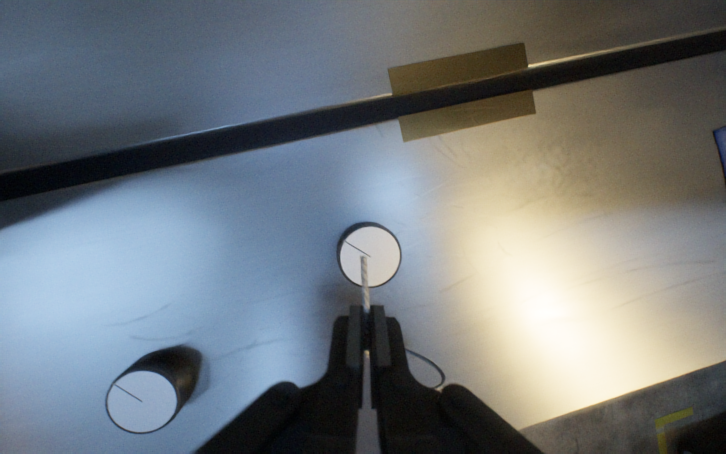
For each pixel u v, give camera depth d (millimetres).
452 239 227
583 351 248
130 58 193
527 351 241
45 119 189
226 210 206
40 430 201
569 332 245
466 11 217
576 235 240
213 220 205
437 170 222
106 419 206
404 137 217
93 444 206
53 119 190
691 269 255
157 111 197
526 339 241
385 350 101
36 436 201
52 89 189
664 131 243
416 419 77
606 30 231
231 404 215
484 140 225
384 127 215
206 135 205
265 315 214
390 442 69
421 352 230
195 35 196
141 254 201
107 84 192
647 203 246
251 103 203
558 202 236
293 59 205
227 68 200
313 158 211
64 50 188
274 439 74
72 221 195
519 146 229
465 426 75
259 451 70
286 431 78
